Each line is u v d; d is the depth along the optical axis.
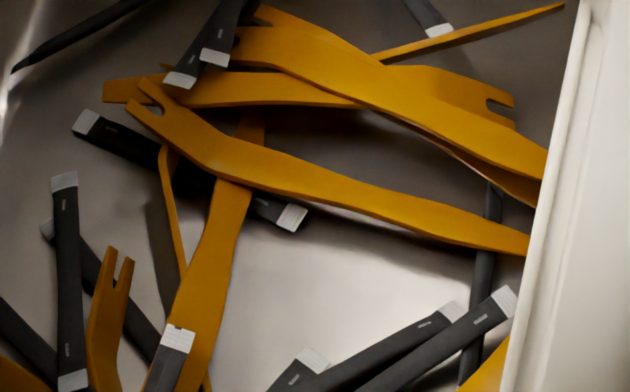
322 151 0.733
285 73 0.716
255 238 0.710
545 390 0.451
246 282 0.699
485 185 0.724
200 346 0.648
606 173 0.444
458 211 0.700
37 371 0.679
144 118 0.695
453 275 0.701
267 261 0.705
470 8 0.773
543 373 0.449
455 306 0.689
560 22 0.769
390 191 0.703
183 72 0.708
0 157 0.732
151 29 0.767
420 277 0.700
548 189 0.458
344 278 0.700
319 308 0.693
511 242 0.692
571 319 0.443
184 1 0.776
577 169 0.462
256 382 0.676
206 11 0.773
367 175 0.726
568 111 0.468
